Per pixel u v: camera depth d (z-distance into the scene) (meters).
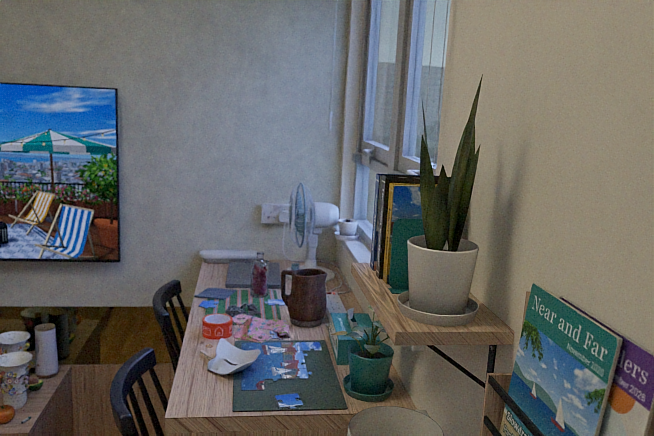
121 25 2.493
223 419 1.418
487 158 1.106
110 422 2.882
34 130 2.469
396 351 1.707
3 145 2.464
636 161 0.689
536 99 0.926
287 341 1.856
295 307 1.968
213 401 1.482
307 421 1.448
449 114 1.315
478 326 0.993
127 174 2.617
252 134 2.654
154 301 2.271
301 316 1.967
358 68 2.609
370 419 1.248
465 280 0.991
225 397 1.504
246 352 1.722
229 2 2.531
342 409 1.473
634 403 0.658
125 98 2.553
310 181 2.731
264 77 2.612
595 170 0.768
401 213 1.162
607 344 0.699
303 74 2.631
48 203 2.534
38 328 2.643
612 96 0.736
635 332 0.683
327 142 2.706
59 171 2.514
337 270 2.661
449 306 0.994
